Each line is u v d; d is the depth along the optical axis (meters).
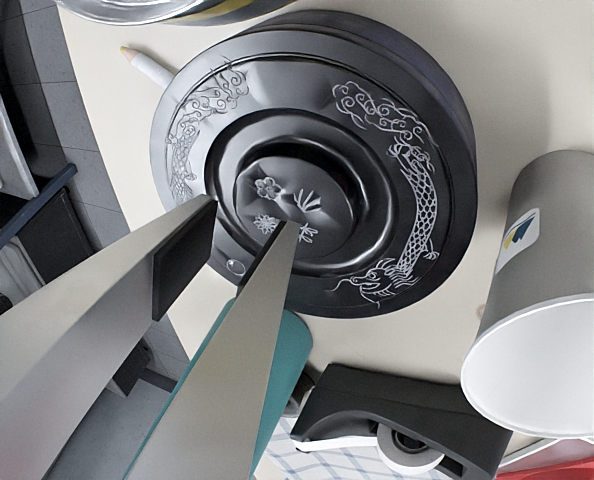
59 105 1.315
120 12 0.052
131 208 0.286
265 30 0.117
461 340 0.254
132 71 0.198
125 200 0.282
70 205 1.677
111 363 0.083
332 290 0.184
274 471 0.692
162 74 0.186
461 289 0.224
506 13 0.117
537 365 0.147
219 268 0.202
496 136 0.155
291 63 0.121
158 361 2.732
